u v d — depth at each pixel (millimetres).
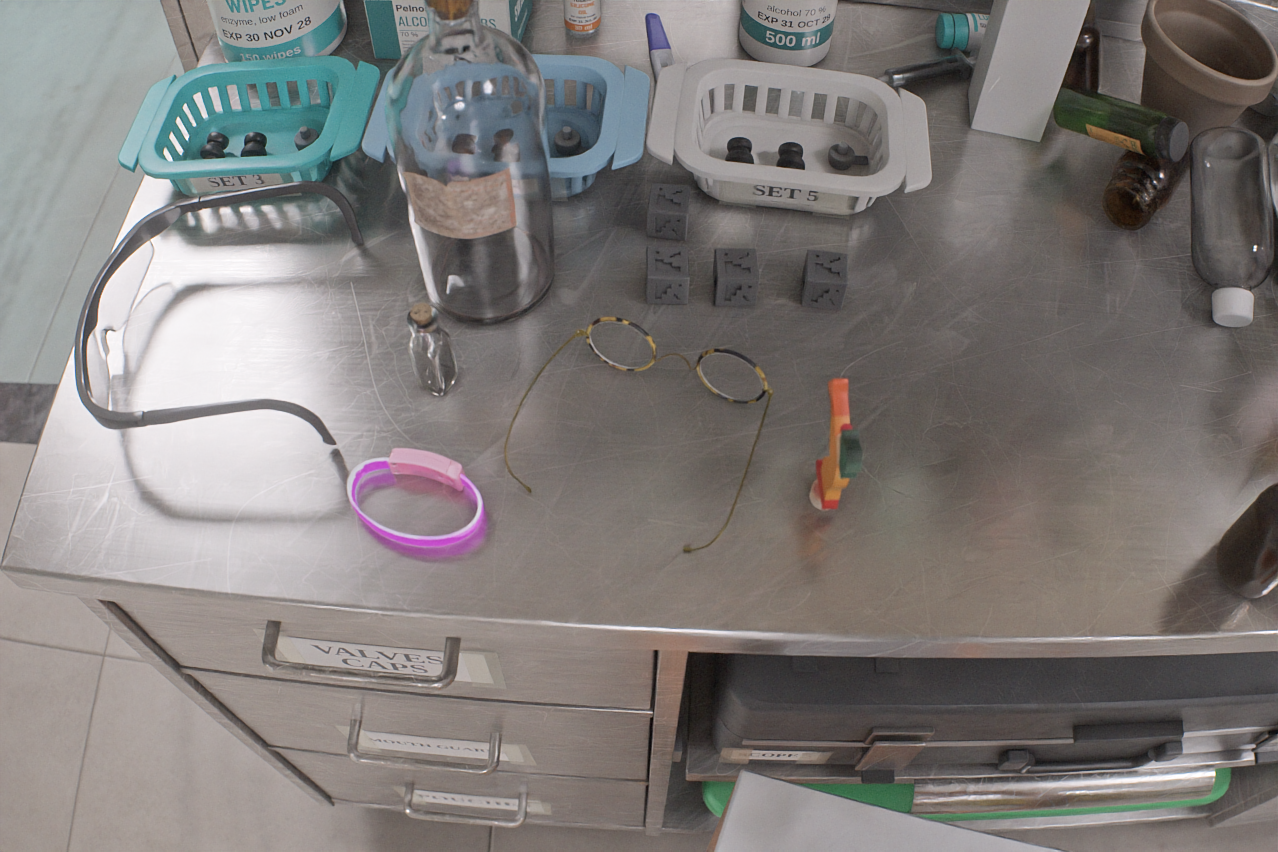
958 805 854
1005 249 679
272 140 716
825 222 685
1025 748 813
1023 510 578
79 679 1358
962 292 658
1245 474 593
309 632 670
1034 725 755
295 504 571
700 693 896
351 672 635
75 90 2022
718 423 604
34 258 1767
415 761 832
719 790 1079
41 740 1305
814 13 720
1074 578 557
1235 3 758
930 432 604
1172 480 590
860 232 681
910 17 808
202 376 614
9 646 1376
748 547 565
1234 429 610
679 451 594
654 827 1144
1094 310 655
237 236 673
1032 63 677
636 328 588
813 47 749
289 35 724
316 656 711
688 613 545
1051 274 669
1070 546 567
